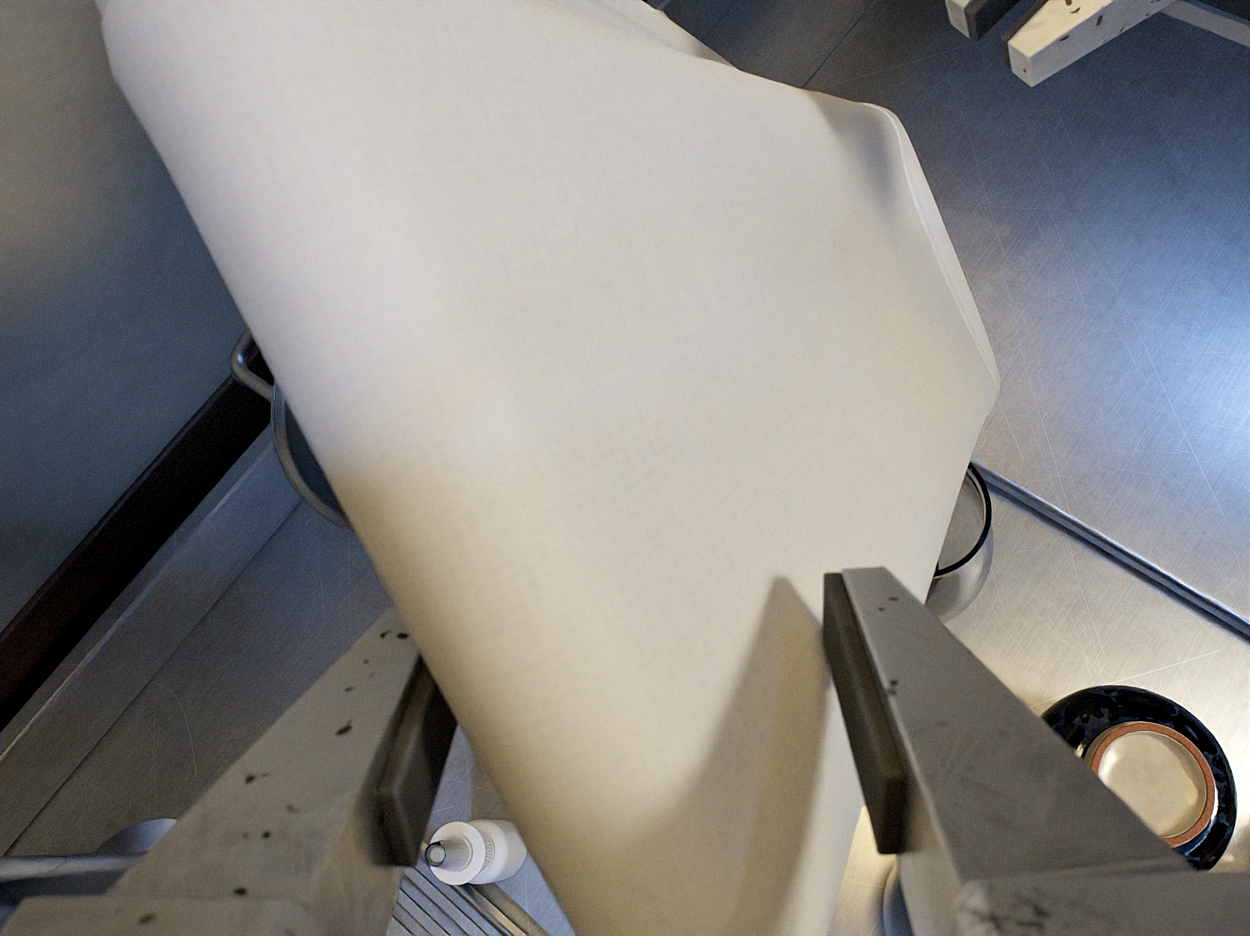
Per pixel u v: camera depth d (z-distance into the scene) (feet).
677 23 2.041
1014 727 0.247
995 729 0.247
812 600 0.367
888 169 0.755
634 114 0.355
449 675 0.266
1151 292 1.723
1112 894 0.185
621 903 0.267
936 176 1.884
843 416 0.493
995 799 0.223
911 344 0.667
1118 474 1.612
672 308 0.358
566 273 0.301
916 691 0.266
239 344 1.504
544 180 0.302
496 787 0.278
